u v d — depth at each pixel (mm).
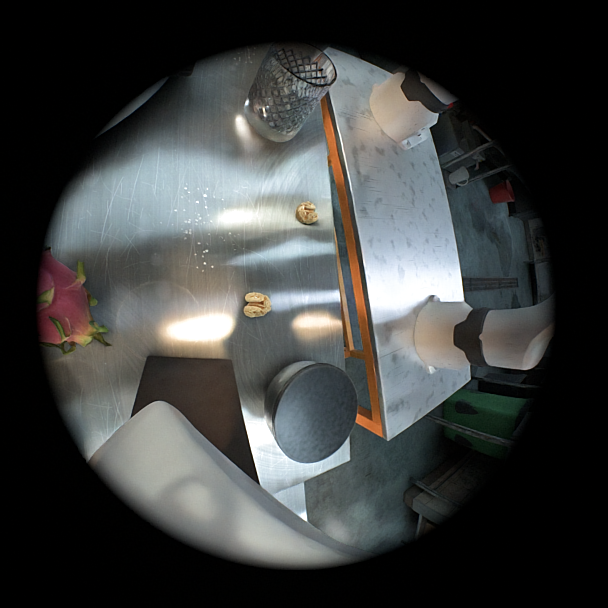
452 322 443
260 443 271
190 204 244
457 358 440
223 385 215
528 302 3046
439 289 557
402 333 485
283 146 300
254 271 276
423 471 1669
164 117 230
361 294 464
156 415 57
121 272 212
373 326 448
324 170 329
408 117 445
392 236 482
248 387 267
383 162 483
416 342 498
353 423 252
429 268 540
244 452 158
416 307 510
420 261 524
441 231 575
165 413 56
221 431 168
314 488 1206
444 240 579
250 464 150
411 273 506
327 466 313
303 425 223
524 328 322
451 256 592
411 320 500
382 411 462
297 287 302
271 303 284
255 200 279
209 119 255
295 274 301
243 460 152
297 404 221
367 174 457
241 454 155
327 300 322
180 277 238
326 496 1241
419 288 518
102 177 203
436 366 495
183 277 240
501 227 2578
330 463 316
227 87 265
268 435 276
